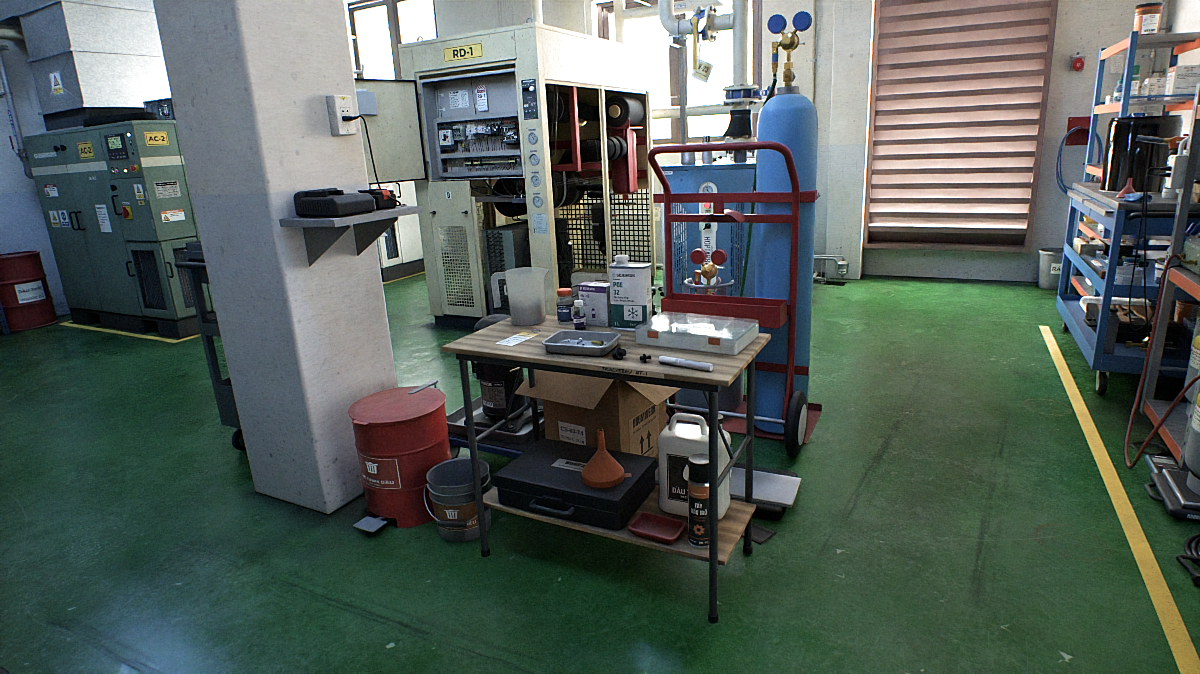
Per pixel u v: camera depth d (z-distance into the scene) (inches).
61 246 200.68
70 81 185.01
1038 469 89.57
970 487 86.16
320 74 80.34
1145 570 67.73
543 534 81.04
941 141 193.76
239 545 81.48
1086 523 76.65
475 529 80.45
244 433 91.53
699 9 142.93
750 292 151.51
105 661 62.52
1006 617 62.67
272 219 76.61
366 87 153.16
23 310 201.32
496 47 150.17
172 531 85.21
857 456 96.33
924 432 102.73
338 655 62.51
